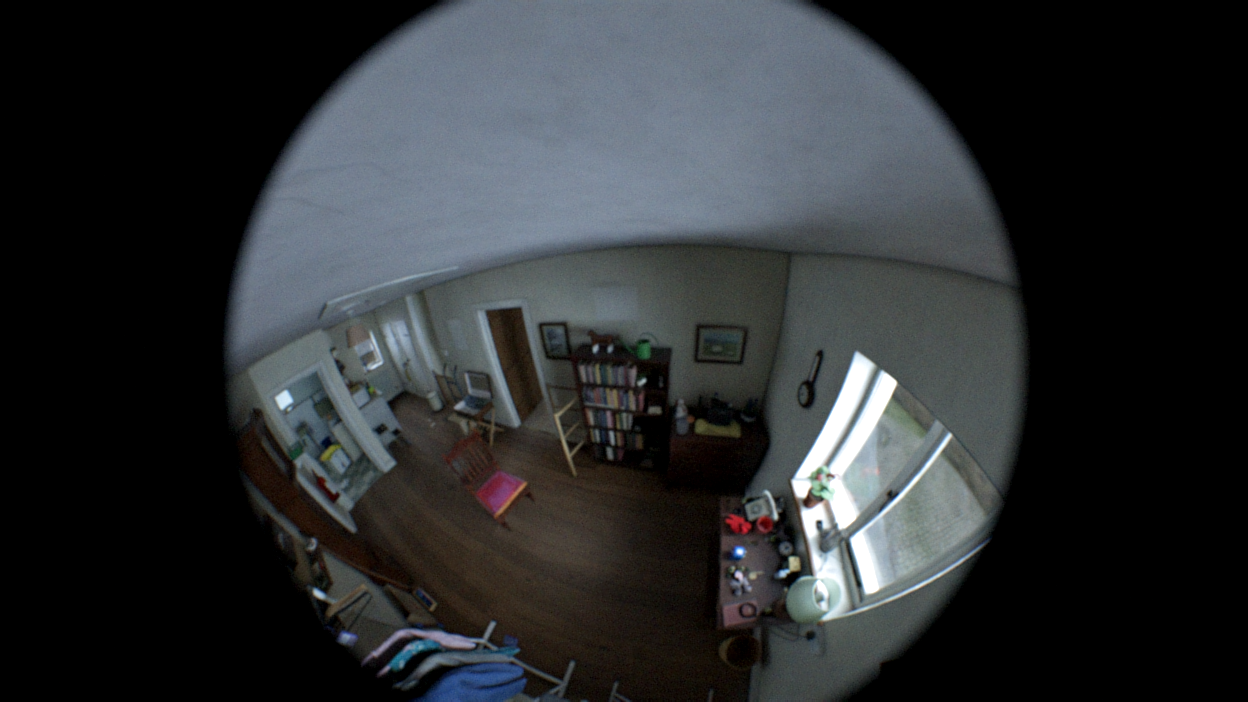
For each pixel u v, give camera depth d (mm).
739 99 69
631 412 2082
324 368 1223
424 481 2066
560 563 1468
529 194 245
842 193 157
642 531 1773
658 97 79
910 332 396
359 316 2927
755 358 1826
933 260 211
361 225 119
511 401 3096
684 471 2014
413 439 2760
